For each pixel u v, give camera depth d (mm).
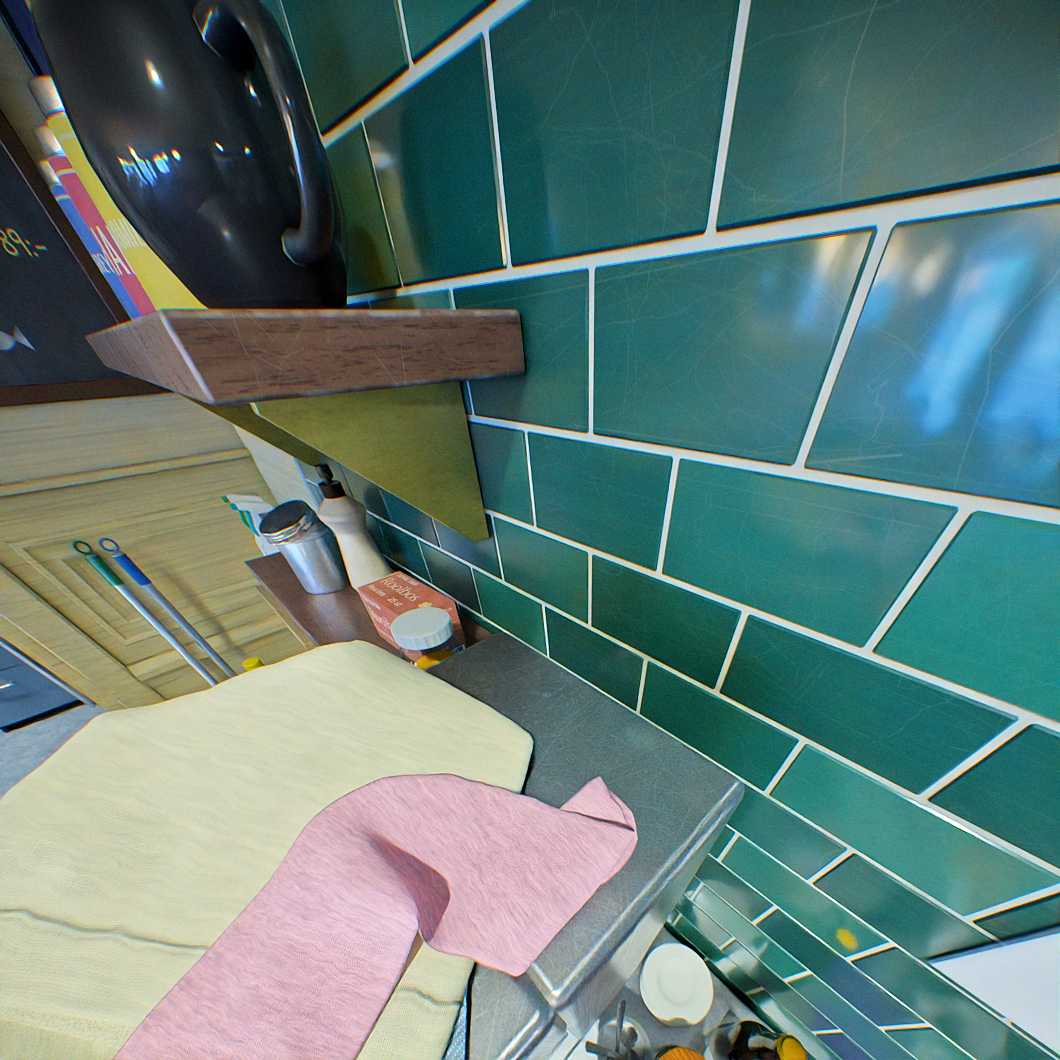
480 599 505
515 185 202
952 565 161
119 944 113
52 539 895
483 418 317
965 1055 319
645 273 182
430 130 218
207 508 1045
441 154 221
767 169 139
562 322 224
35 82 263
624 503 261
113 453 899
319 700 162
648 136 157
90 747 136
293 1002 107
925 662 187
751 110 135
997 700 177
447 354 222
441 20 186
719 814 171
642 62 147
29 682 2303
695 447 209
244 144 193
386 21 203
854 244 134
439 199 237
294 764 149
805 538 195
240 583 1187
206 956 115
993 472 140
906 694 201
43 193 690
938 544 162
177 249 215
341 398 264
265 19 166
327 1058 102
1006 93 103
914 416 147
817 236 140
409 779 158
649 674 342
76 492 883
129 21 166
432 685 194
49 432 827
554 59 164
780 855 348
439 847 147
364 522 556
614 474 255
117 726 142
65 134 278
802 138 130
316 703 161
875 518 171
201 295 237
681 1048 479
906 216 125
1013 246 114
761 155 138
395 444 300
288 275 232
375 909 117
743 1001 619
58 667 1016
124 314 807
